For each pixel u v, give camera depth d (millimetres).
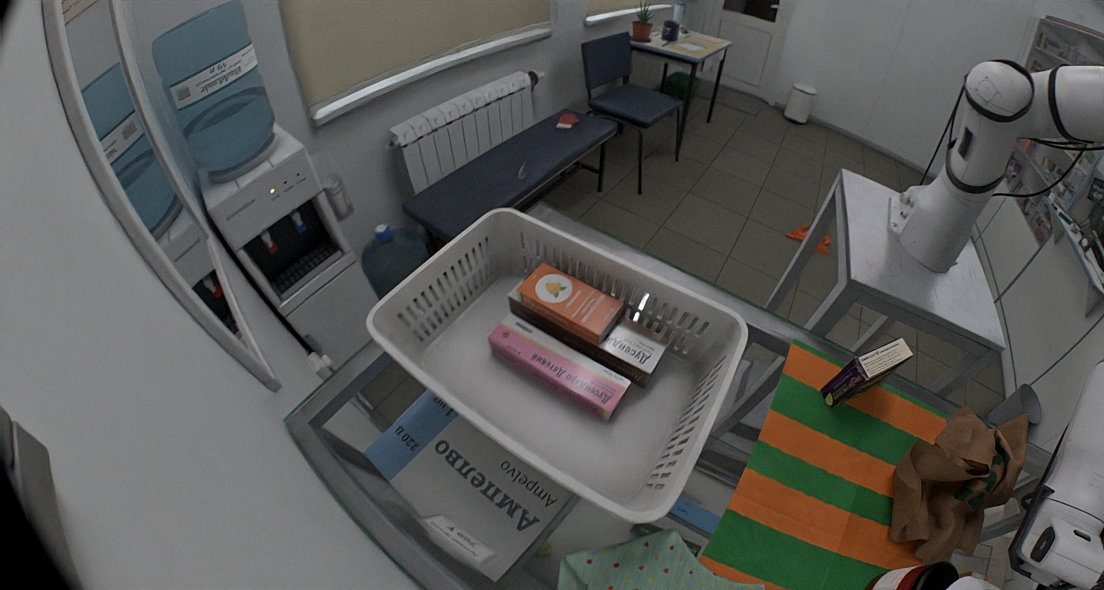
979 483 187
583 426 319
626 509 199
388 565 203
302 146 777
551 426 318
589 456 299
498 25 1581
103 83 135
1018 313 1326
